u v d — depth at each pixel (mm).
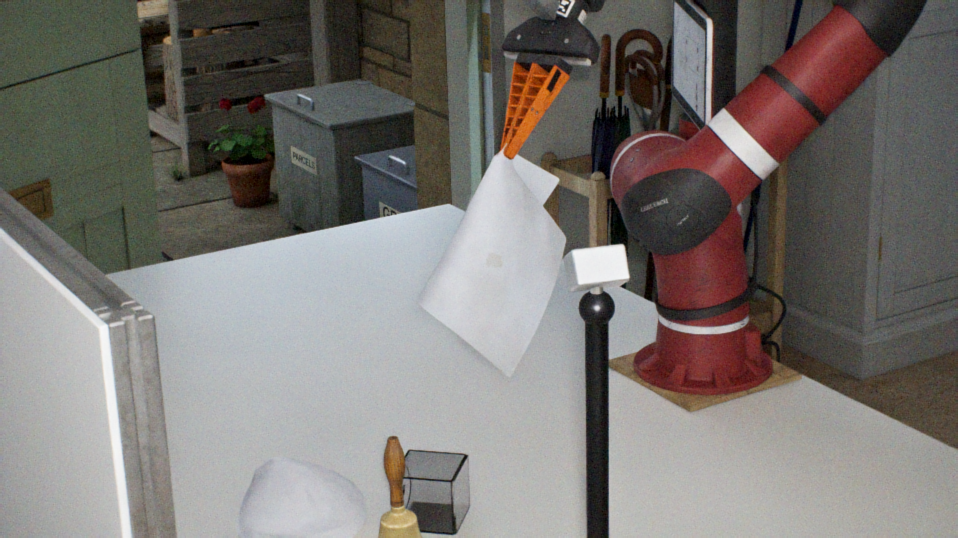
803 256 4588
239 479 2216
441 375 2529
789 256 4640
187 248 5668
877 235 4360
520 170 2010
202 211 6067
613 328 2691
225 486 2198
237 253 3101
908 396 4348
